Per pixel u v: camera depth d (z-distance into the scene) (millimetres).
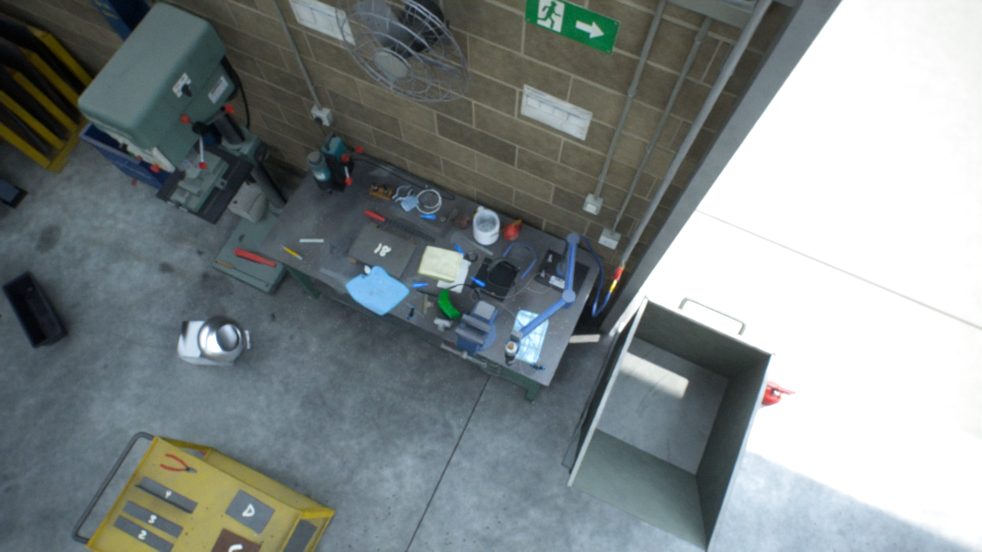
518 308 3327
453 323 3296
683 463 3672
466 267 3397
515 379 3643
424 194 3535
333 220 3475
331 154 3272
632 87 2103
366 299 3327
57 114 4351
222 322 3816
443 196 3533
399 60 2039
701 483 3472
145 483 3105
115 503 3060
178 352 3850
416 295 3342
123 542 3021
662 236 2718
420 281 3368
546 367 3228
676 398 3794
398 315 3305
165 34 2749
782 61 1633
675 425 3742
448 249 3430
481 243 3414
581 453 3061
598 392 3594
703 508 3260
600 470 3266
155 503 3080
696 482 3565
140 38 2740
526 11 2050
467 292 3352
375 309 3339
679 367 3855
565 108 2418
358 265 3392
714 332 3303
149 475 3122
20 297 4166
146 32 2751
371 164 3591
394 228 3465
